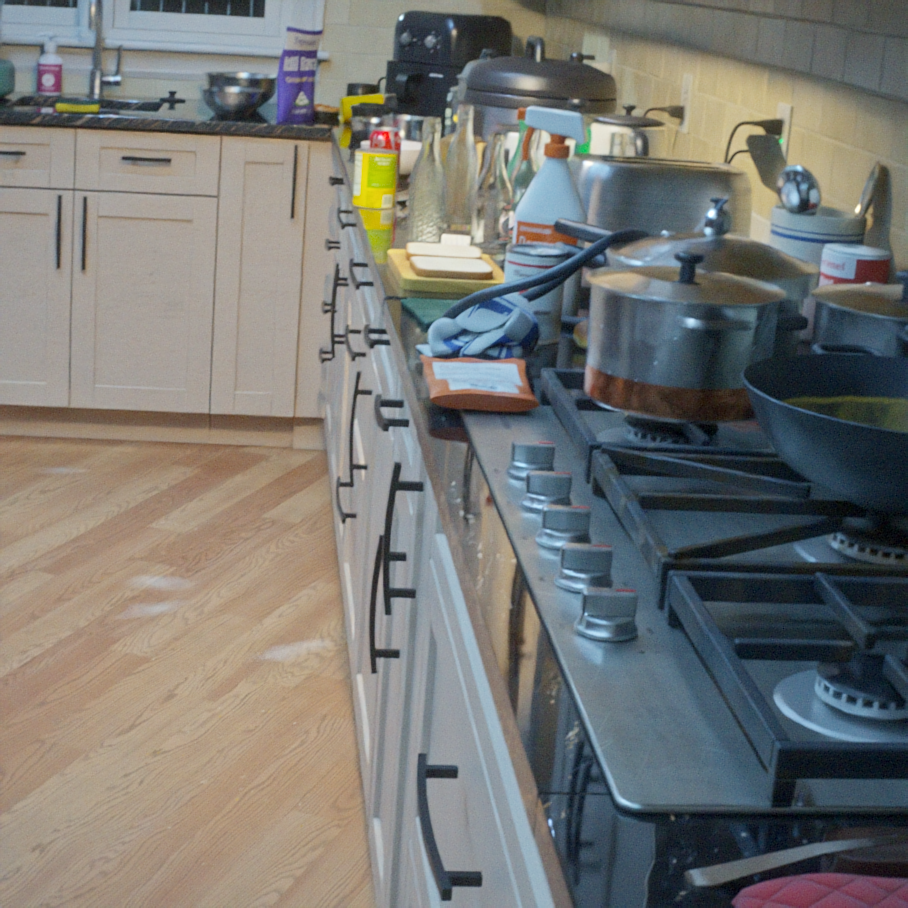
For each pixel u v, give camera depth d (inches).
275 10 205.00
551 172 89.70
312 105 188.61
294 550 163.74
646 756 41.04
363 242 115.70
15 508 169.42
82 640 139.07
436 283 96.75
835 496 63.08
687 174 96.88
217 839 109.68
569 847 36.98
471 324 80.36
